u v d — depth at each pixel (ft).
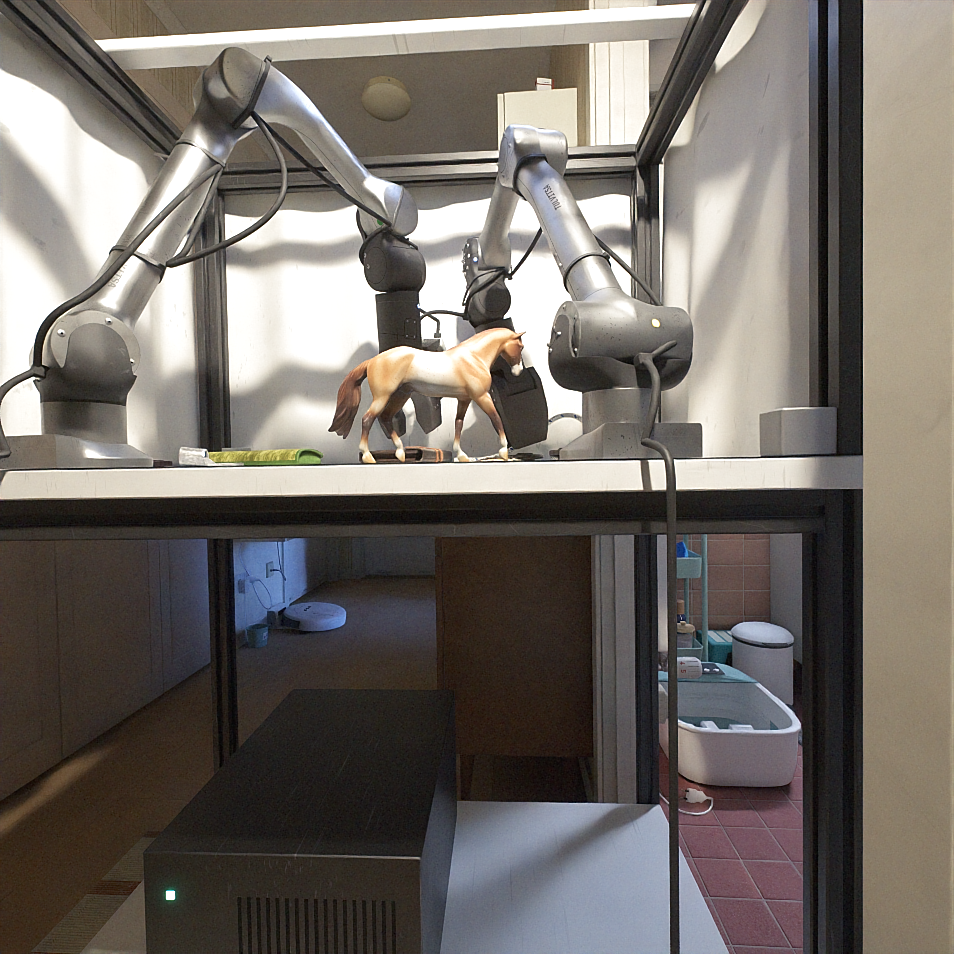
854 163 1.248
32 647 4.715
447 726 2.624
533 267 3.296
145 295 1.695
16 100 2.122
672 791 1.164
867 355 0.855
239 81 1.843
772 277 1.863
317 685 6.713
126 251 1.507
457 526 1.350
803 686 1.413
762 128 1.980
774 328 1.854
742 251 2.191
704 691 5.588
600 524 1.331
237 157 8.422
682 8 2.189
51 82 2.253
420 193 3.354
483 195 3.281
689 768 4.494
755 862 3.647
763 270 1.919
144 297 1.693
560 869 2.637
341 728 2.613
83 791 4.580
